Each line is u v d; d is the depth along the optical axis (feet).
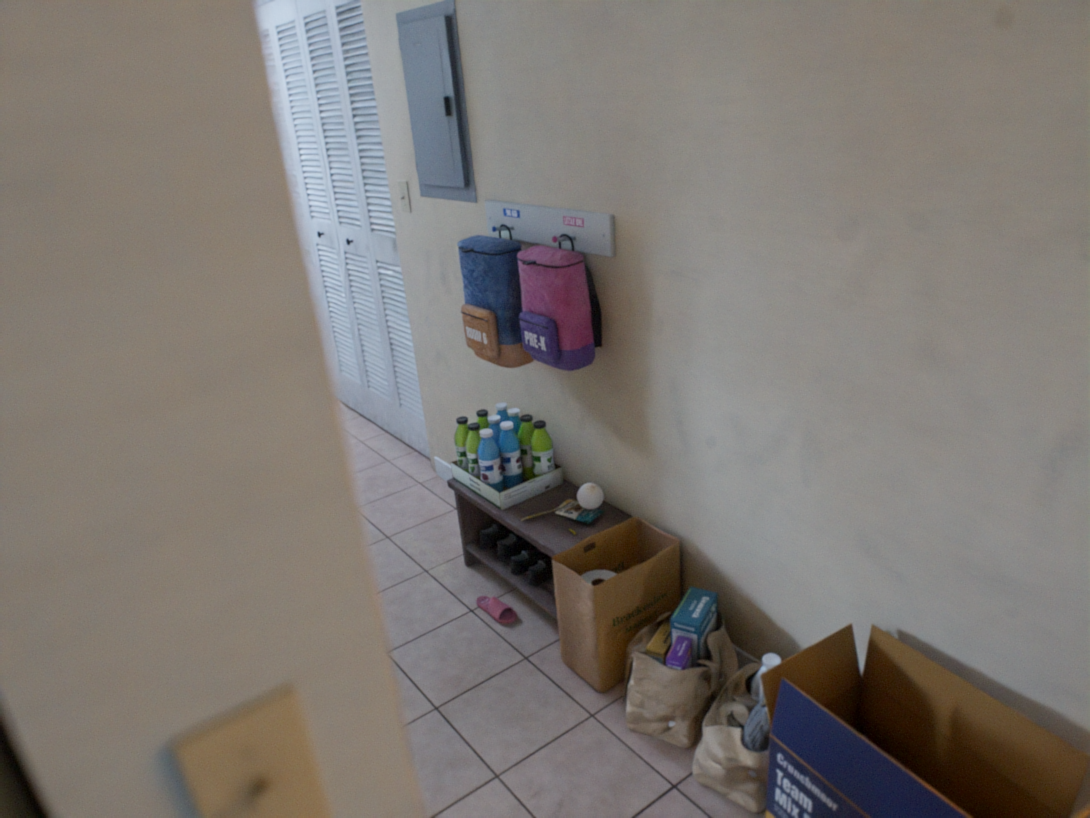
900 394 5.006
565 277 6.755
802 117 4.979
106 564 1.224
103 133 1.068
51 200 1.052
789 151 5.132
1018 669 4.889
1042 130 3.903
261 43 1.156
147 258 1.144
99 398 1.155
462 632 8.039
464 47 7.726
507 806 6.045
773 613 6.567
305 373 1.338
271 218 1.235
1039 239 4.068
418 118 8.714
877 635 5.535
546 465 8.282
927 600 5.295
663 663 6.634
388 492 10.986
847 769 4.767
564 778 6.246
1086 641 4.484
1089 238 3.877
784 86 5.015
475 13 7.417
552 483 8.363
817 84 4.826
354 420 13.514
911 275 4.707
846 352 5.241
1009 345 4.358
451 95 8.047
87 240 1.091
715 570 7.012
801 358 5.557
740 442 6.291
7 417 1.090
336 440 1.406
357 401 13.553
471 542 9.044
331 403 1.381
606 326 7.235
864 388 5.210
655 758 6.353
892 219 4.698
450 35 7.830
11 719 1.198
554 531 7.579
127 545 1.236
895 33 4.347
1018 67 3.903
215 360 1.242
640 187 6.344
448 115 8.148
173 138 1.121
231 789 1.447
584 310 6.955
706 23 5.350
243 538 1.350
